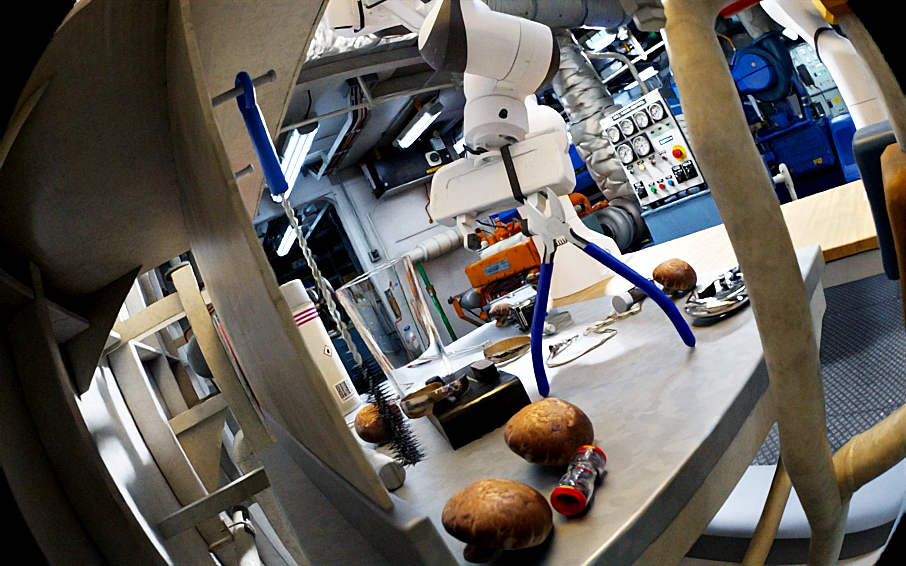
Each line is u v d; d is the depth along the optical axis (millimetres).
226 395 769
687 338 299
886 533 348
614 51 3716
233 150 414
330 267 6862
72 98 162
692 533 187
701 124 142
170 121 275
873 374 1123
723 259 625
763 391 229
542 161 546
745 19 2355
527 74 547
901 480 417
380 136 3602
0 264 210
